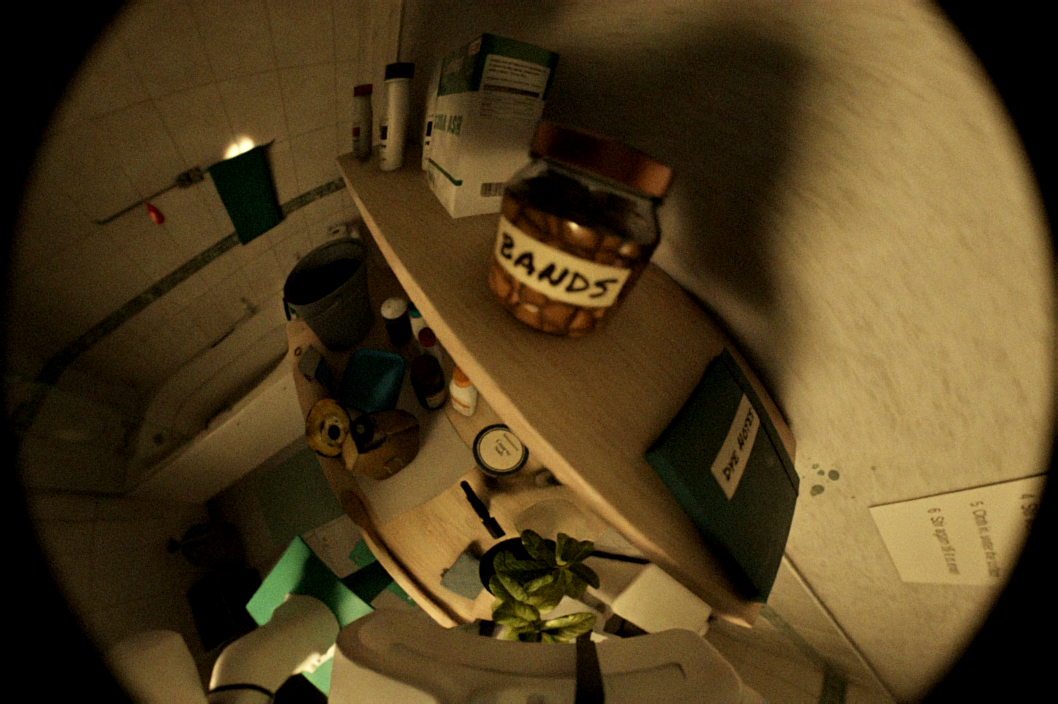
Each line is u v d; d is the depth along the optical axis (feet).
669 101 0.300
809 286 0.275
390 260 0.482
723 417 0.329
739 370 0.412
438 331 0.406
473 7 0.287
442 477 1.601
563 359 0.379
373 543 1.109
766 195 0.275
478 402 2.019
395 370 1.989
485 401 2.037
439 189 0.581
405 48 0.633
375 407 1.757
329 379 1.626
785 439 0.377
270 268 2.550
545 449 0.306
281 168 1.582
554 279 0.302
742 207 0.346
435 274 0.428
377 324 2.208
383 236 0.475
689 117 0.298
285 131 1.204
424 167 0.751
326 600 0.610
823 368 0.286
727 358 0.421
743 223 0.366
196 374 1.557
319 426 1.426
